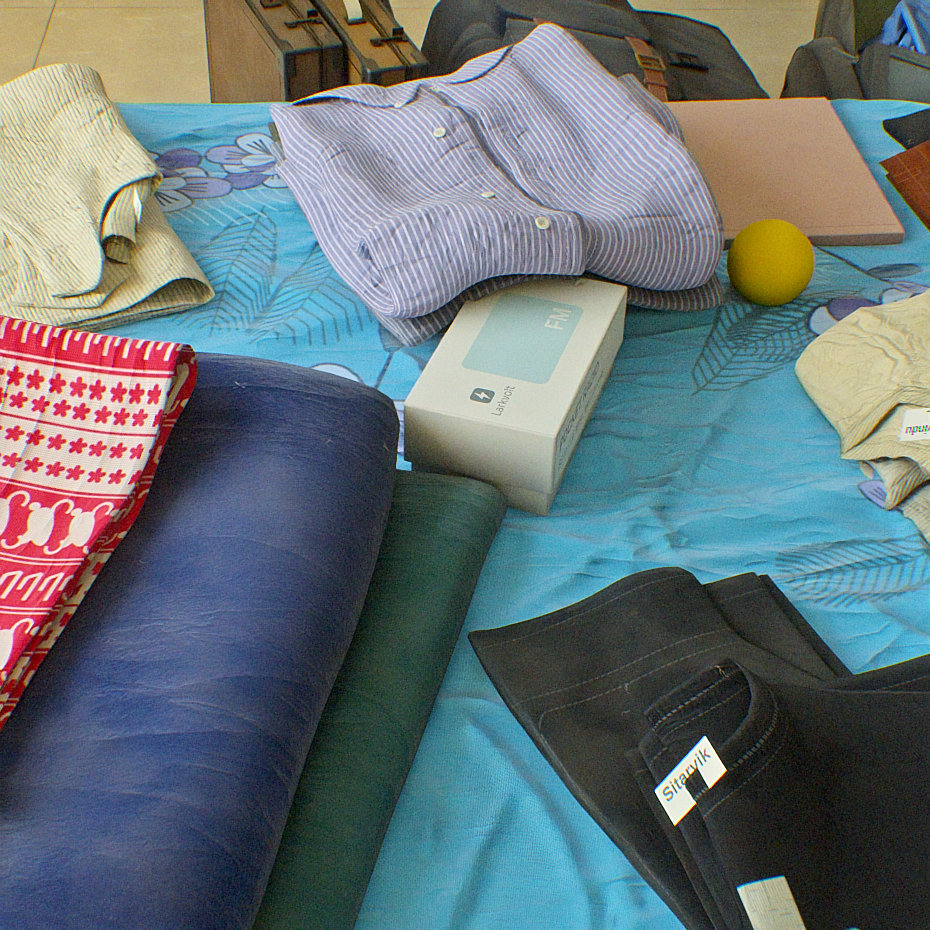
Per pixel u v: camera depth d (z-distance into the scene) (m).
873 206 1.440
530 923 0.892
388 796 0.923
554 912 0.897
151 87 2.684
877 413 1.177
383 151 1.365
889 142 1.553
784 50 2.839
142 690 0.901
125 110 1.559
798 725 0.902
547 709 0.975
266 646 0.924
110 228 1.328
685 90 2.145
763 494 1.161
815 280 1.370
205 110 1.566
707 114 1.559
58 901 0.786
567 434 1.129
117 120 1.444
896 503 1.148
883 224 1.418
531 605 1.073
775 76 2.765
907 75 2.063
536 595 1.081
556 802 0.954
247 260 1.372
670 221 1.242
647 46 2.166
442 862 0.919
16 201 1.401
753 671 1.003
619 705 0.986
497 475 1.128
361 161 1.331
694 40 2.289
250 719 0.885
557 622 1.030
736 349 1.296
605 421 1.218
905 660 1.046
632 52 2.113
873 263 1.391
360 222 1.256
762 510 1.144
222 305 1.325
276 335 1.289
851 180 1.473
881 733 0.921
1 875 0.796
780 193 1.453
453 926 0.887
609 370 1.257
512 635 1.023
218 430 1.066
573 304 1.211
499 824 0.939
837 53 2.274
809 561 1.113
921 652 1.050
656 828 0.918
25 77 1.467
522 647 1.015
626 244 1.217
